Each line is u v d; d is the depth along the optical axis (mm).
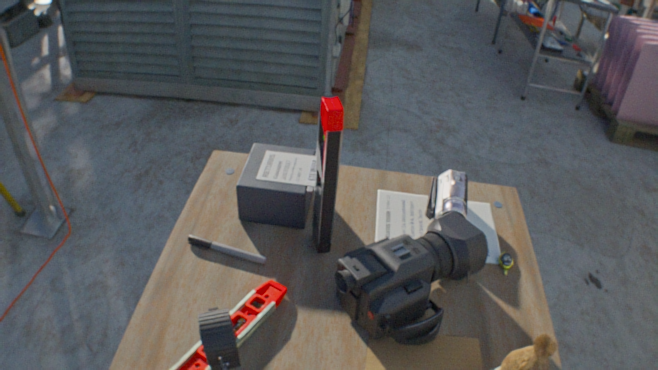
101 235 1742
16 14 3140
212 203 774
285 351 571
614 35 2623
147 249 1712
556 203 2117
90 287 1540
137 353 543
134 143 2239
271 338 584
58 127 2313
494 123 2653
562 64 3556
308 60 2348
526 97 2975
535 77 3262
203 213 753
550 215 2044
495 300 656
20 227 1721
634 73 2385
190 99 2607
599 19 3858
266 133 2382
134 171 2068
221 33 2285
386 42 3481
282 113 2546
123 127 2345
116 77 2508
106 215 1831
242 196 711
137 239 1746
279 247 710
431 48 3471
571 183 2255
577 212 2076
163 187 1998
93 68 2472
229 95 2527
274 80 2433
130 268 1631
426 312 633
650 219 2075
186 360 533
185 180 2047
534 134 2602
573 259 1831
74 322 1417
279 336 588
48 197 1880
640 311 1617
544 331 614
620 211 2106
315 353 572
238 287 644
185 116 2462
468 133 2538
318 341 586
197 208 761
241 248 701
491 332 611
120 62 2467
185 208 759
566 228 1981
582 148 2537
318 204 658
